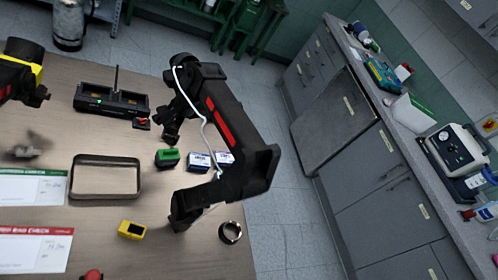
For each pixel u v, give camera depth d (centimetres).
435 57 225.0
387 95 204.6
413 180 167.8
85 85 89.1
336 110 223.0
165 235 77.2
